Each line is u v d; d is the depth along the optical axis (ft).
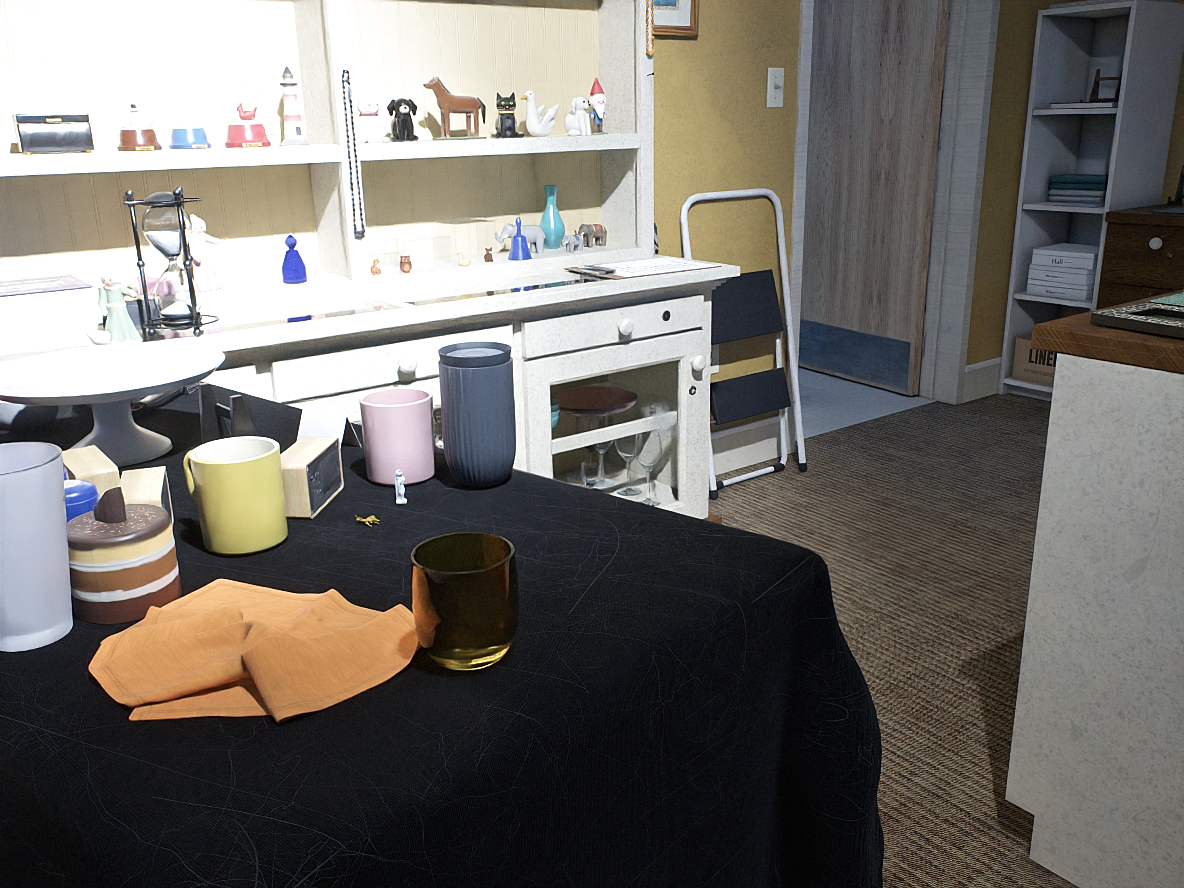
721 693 2.867
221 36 7.147
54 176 6.740
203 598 2.940
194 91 7.124
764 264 10.870
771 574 3.029
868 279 14.132
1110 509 4.647
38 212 6.734
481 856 2.203
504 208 8.794
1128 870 4.933
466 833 2.152
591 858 2.532
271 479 3.220
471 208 8.606
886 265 13.818
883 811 5.750
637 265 8.481
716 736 2.894
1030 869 5.297
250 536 3.208
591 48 8.945
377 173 8.046
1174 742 4.625
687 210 9.948
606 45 8.896
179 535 3.408
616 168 9.112
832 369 15.021
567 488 3.741
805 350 15.434
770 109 10.412
